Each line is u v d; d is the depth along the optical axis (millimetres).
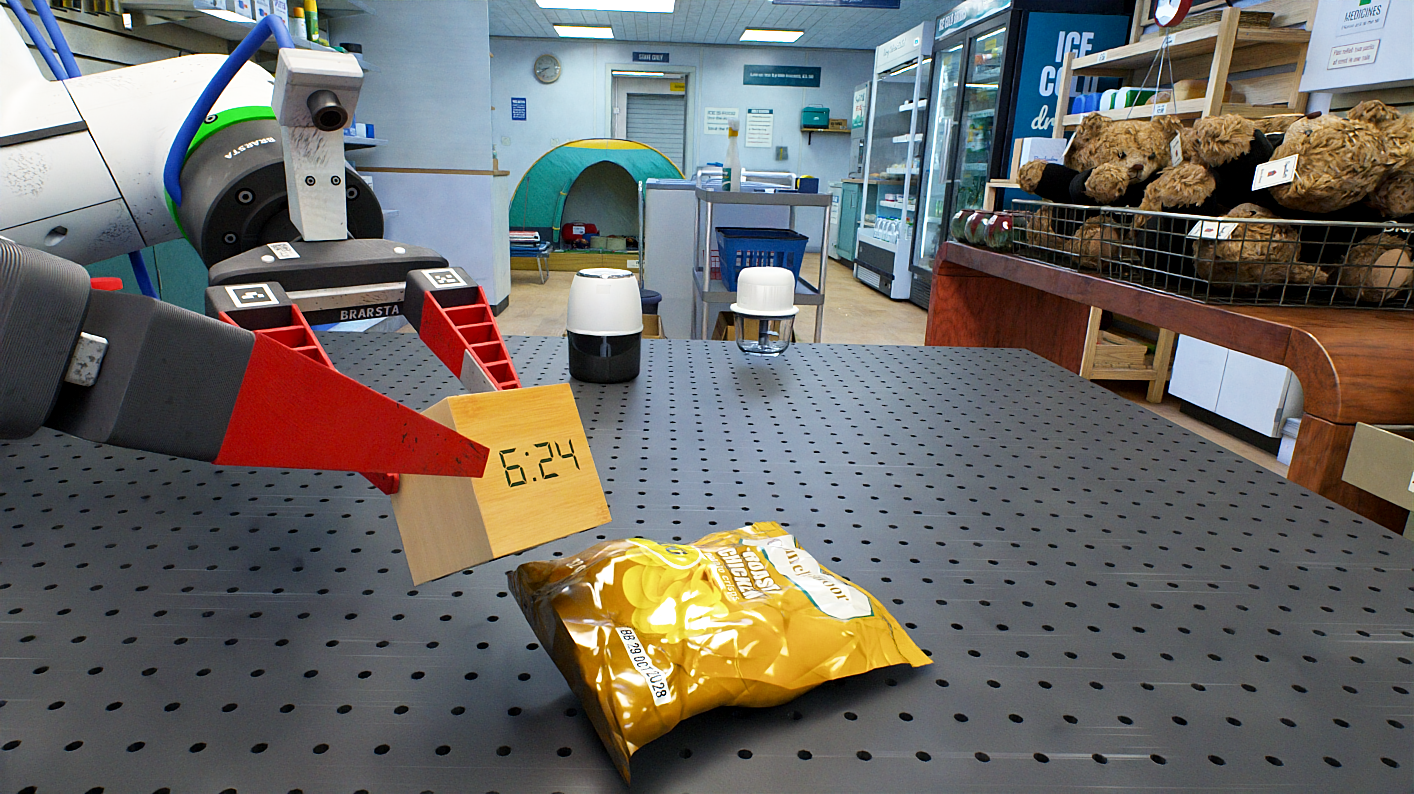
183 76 483
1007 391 921
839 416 806
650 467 652
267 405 183
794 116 9444
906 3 6744
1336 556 533
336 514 548
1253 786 326
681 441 717
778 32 8121
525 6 7368
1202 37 3342
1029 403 875
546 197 7646
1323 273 992
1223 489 645
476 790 311
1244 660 413
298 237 423
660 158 7730
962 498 610
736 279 3287
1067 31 4439
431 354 1011
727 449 700
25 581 451
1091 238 1275
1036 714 366
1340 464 810
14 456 638
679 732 347
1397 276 979
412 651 398
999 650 415
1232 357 3074
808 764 330
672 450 693
